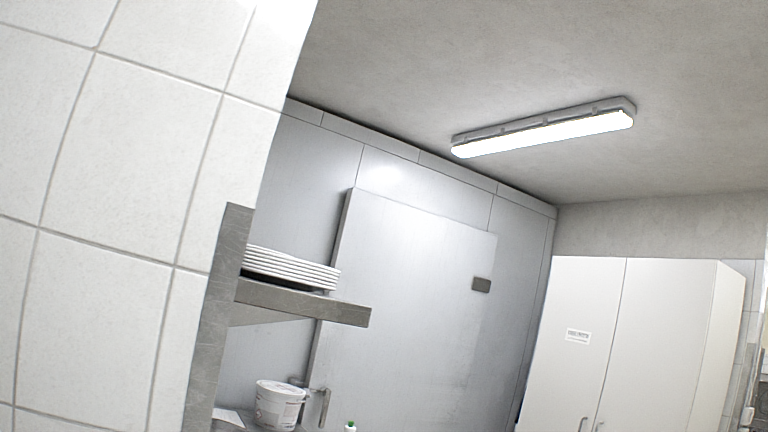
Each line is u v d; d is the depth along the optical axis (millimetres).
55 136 533
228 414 1852
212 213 649
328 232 2268
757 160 1631
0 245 490
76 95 547
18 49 496
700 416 1634
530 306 2929
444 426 2502
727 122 1444
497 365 2785
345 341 2223
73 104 546
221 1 653
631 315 1941
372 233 2309
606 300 2077
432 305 2474
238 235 666
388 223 2354
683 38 1103
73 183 548
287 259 879
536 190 2912
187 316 626
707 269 1680
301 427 1965
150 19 598
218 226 653
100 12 558
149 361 594
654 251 2401
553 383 2190
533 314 2942
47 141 527
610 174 2314
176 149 623
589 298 2162
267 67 692
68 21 534
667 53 1199
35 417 498
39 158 522
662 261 1877
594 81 1492
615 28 1174
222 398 1980
